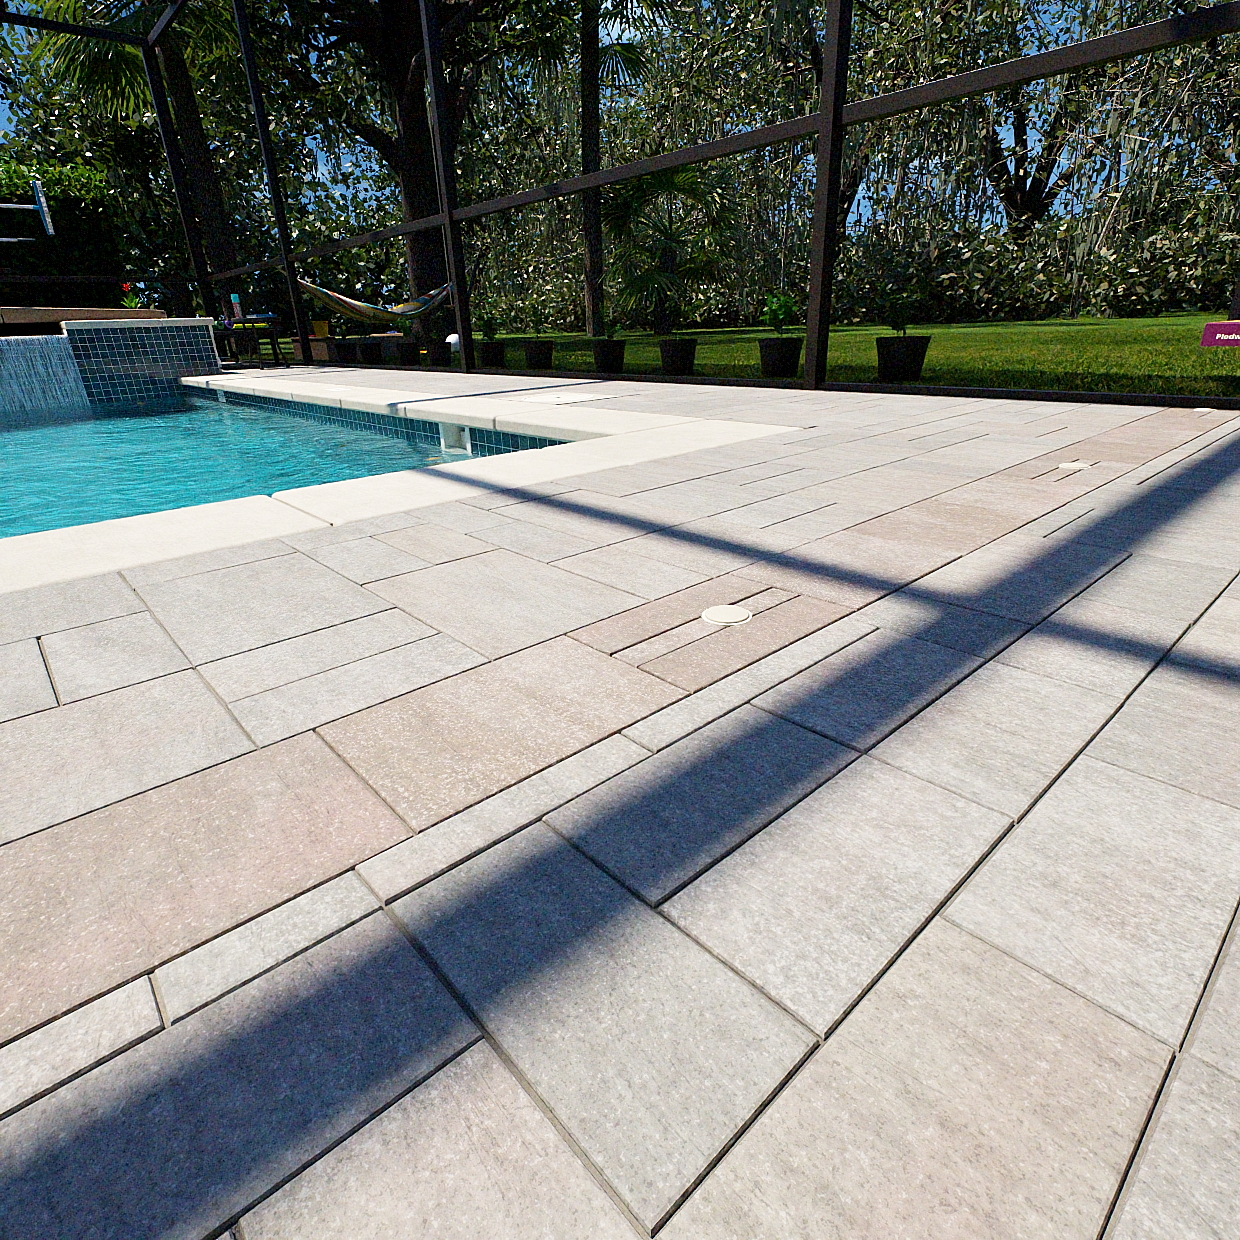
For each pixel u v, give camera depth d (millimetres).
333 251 5335
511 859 377
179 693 568
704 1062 271
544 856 379
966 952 312
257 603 751
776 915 335
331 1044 283
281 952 327
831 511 1016
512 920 339
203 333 5305
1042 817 393
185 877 374
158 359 5165
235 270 6996
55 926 346
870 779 430
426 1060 275
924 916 332
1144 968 302
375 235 4751
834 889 349
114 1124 257
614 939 326
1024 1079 260
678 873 363
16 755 491
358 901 354
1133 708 494
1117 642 591
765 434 1698
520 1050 278
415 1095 263
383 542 957
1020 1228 218
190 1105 262
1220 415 1711
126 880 374
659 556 852
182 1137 252
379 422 2931
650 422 1968
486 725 505
